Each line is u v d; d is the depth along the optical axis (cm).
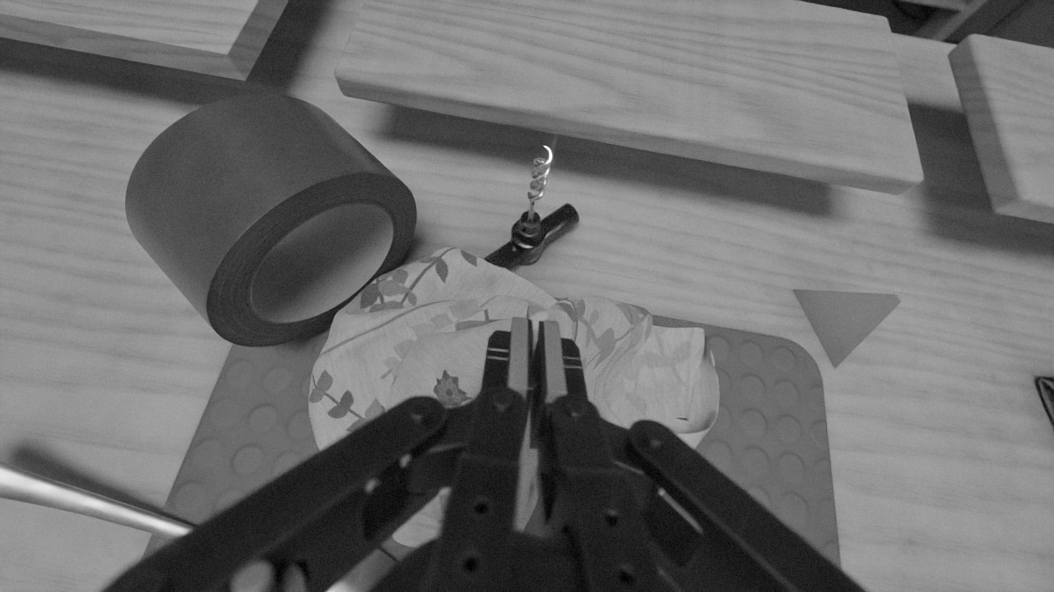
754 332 27.1
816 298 27.5
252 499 7.0
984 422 26.6
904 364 27.5
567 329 14.7
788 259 29.7
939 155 34.3
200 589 5.8
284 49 32.9
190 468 22.0
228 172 15.7
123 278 25.6
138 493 21.7
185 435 22.8
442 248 25.9
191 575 5.9
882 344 27.9
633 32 26.8
